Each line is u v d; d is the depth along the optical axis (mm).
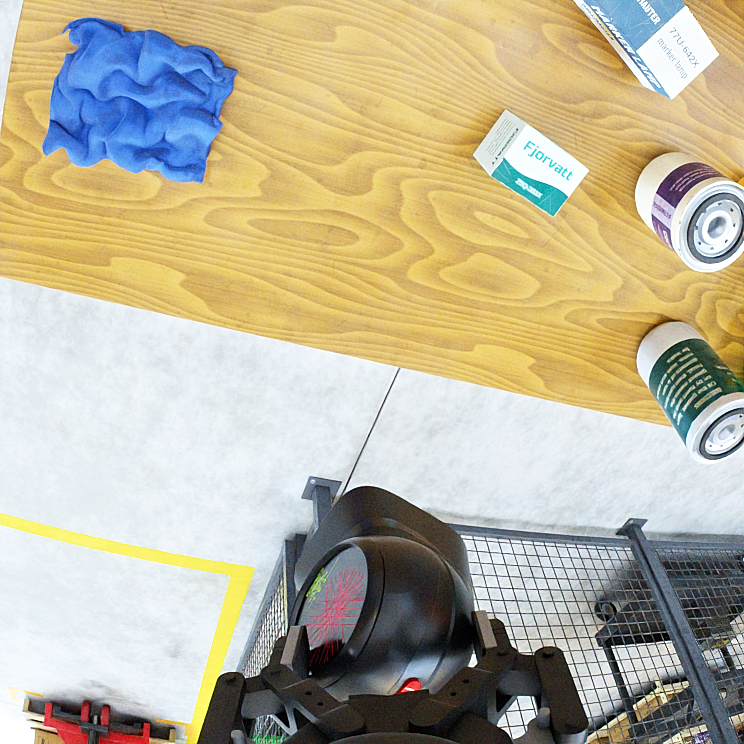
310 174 540
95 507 1904
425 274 619
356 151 533
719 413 566
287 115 504
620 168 573
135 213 534
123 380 1617
